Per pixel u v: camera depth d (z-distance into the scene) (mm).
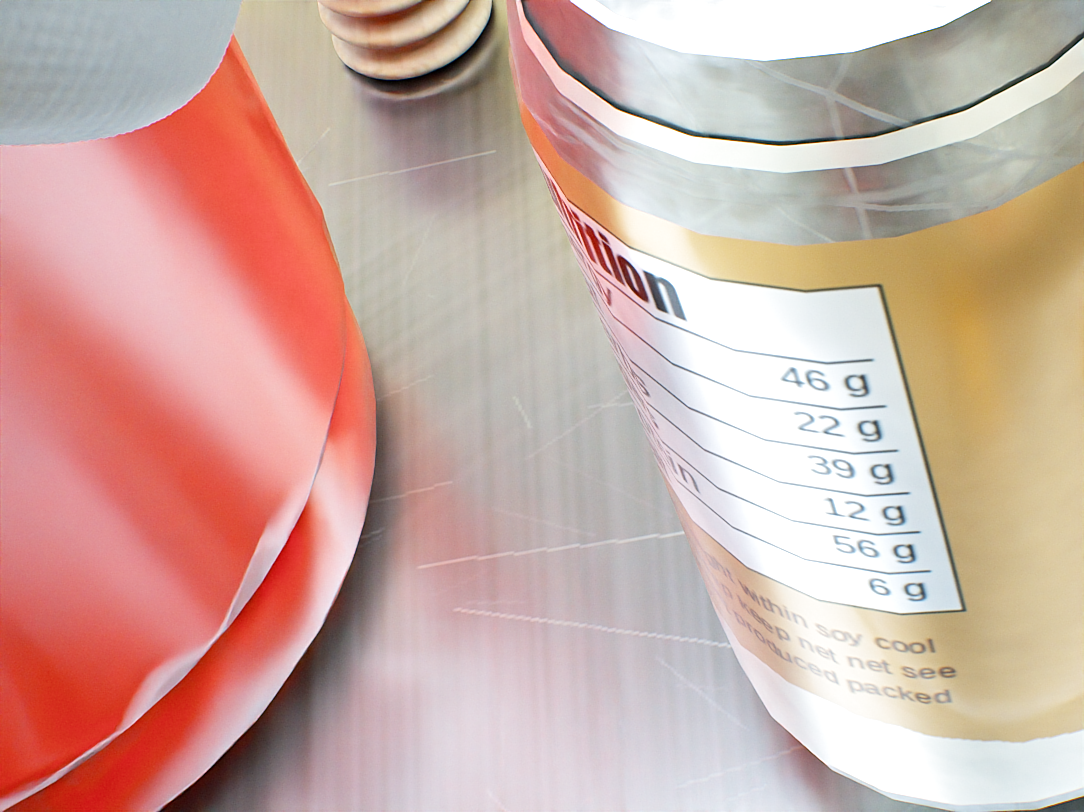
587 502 291
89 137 131
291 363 268
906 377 195
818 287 188
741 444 209
